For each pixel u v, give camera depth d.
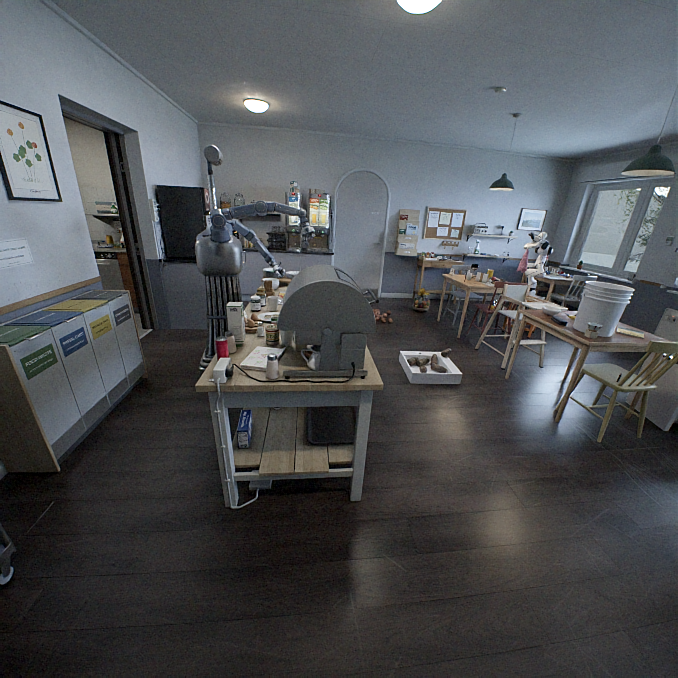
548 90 2.714
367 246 5.487
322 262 4.940
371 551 1.397
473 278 4.252
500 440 2.179
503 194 5.392
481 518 1.585
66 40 1.990
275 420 1.879
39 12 1.763
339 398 1.379
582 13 1.680
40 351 1.557
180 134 3.925
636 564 1.381
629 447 2.170
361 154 4.898
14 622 1.047
